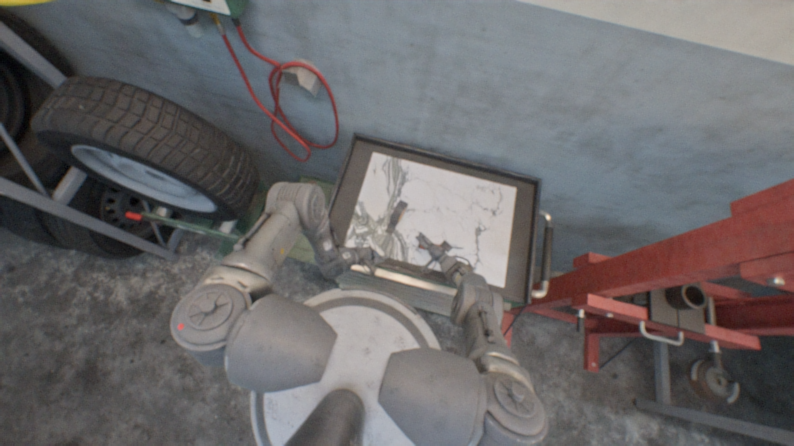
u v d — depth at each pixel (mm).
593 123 859
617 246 1489
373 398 337
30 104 1190
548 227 1128
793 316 996
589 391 1773
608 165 996
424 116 998
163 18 892
